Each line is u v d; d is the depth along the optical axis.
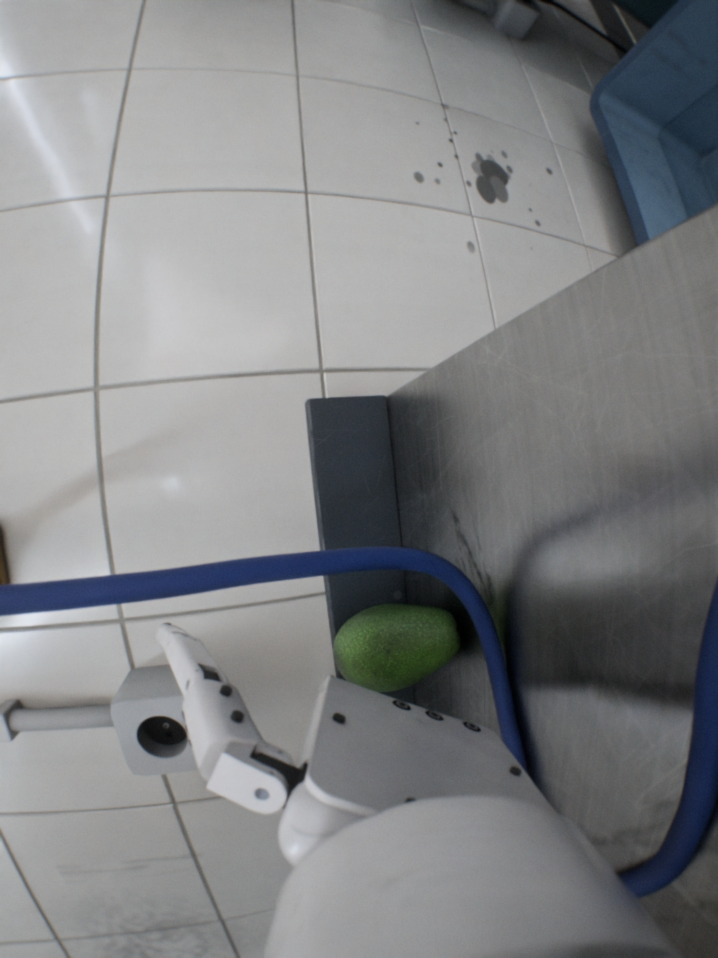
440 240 0.379
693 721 0.084
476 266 0.392
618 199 0.487
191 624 0.302
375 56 0.366
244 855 0.303
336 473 0.317
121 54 0.274
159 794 0.284
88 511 0.280
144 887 0.269
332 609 0.314
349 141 0.352
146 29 0.281
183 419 0.305
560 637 0.156
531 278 0.415
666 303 0.094
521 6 0.389
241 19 0.314
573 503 0.146
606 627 0.130
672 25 0.260
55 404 0.272
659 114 0.400
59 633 0.268
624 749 0.117
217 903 0.290
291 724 0.324
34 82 0.248
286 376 0.330
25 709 0.242
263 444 0.324
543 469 0.161
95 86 0.269
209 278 0.311
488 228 0.400
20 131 0.248
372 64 0.364
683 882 0.082
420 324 0.369
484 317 0.392
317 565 0.157
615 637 0.126
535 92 0.449
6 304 0.256
